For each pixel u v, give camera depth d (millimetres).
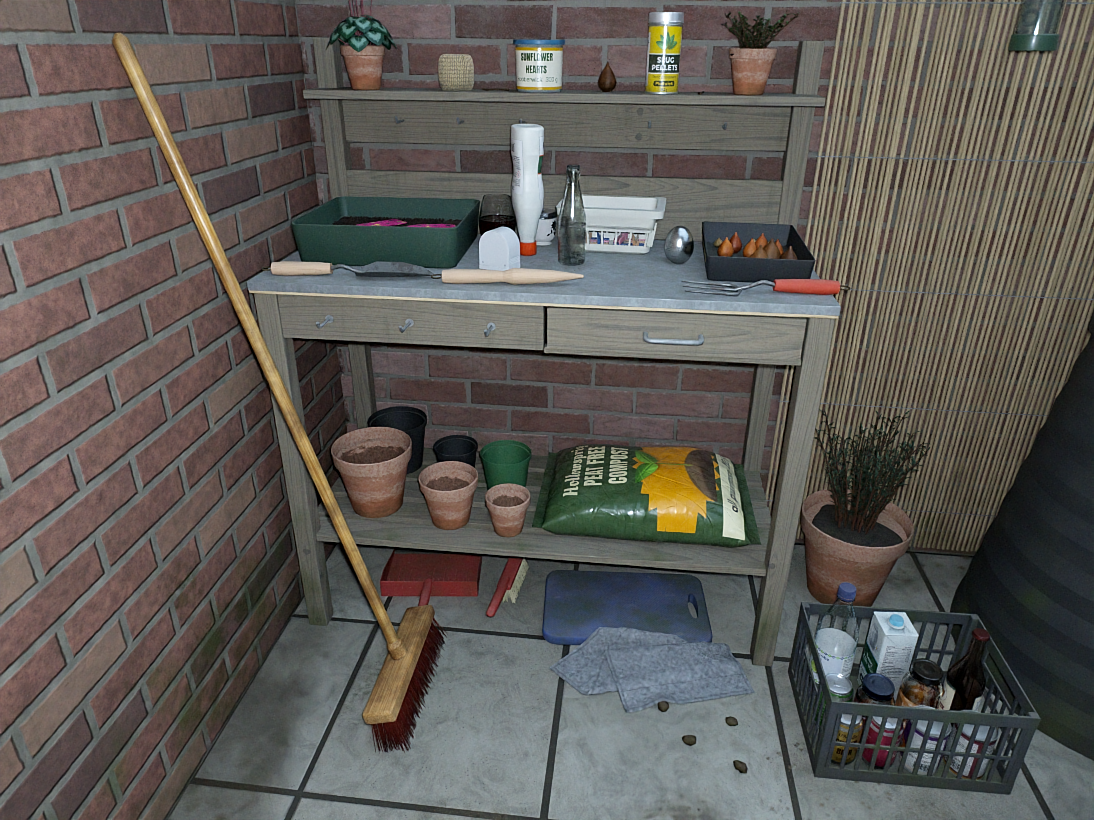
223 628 1513
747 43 1496
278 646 1742
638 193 1702
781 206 1678
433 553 2054
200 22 1319
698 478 1702
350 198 1750
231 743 1503
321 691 1624
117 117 1123
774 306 1323
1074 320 1761
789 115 1614
